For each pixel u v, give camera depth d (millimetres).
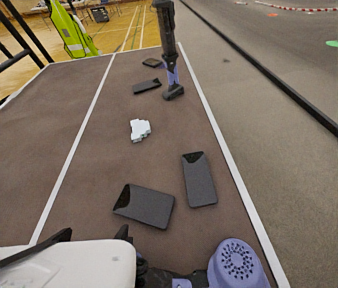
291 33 3098
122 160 449
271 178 1111
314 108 1467
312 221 911
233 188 362
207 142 464
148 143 484
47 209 370
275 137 1359
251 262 211
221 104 1752
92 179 415
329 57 2263
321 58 2265
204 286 211
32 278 63
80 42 1524
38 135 562
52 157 483
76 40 1496
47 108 683
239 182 370
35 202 386
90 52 1622
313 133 1349
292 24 3486
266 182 1095
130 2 9583
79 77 876
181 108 590
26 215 366
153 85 703
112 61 996
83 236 324
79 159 467
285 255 820
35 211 370
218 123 1548
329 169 1116
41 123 611
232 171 391
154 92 688
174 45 515
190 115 557
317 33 2961
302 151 1238
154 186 385
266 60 2392
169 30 476
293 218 931
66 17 1372
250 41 3014
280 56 2440
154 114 581
